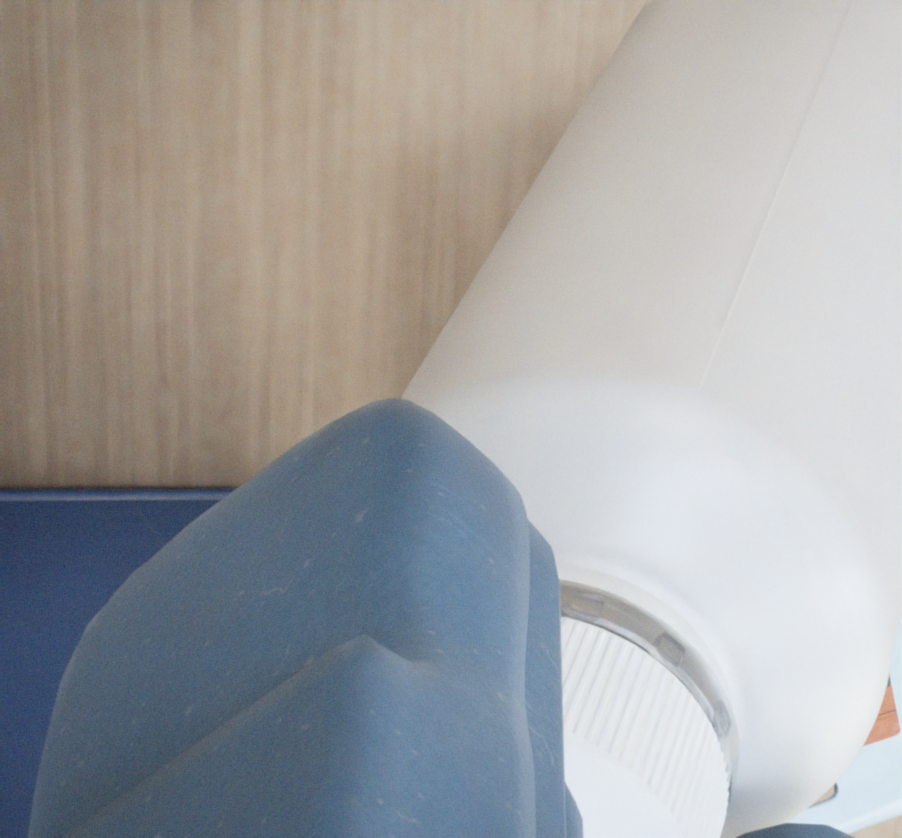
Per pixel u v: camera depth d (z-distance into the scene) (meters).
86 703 0.119
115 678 0.118
